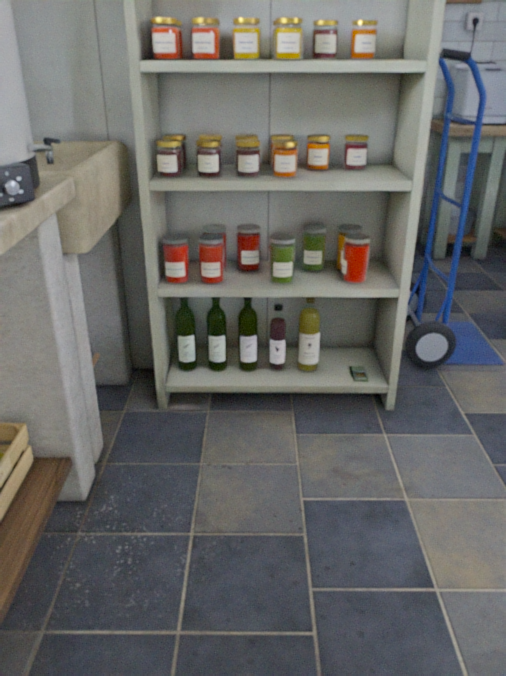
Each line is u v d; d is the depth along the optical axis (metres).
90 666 1.208
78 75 1.873
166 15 1.796
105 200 1.653
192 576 1.416
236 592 1.374
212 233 1.997
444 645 1.250
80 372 1.651
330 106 1.909
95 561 1.458
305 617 1.313
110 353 2.164
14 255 1.326
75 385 1.547
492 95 3.150
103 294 2.060
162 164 1.739
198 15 1.796
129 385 2.229
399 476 1.755
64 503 1.645
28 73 1.871
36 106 1.914
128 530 1.552
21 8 1.790
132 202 2.052
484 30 3.349
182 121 1.932
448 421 2.010
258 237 1.979
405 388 2.208
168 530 1.552
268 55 1.844
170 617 1.313
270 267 1.911
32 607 1.336
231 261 2.119
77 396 1.565
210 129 1.943
